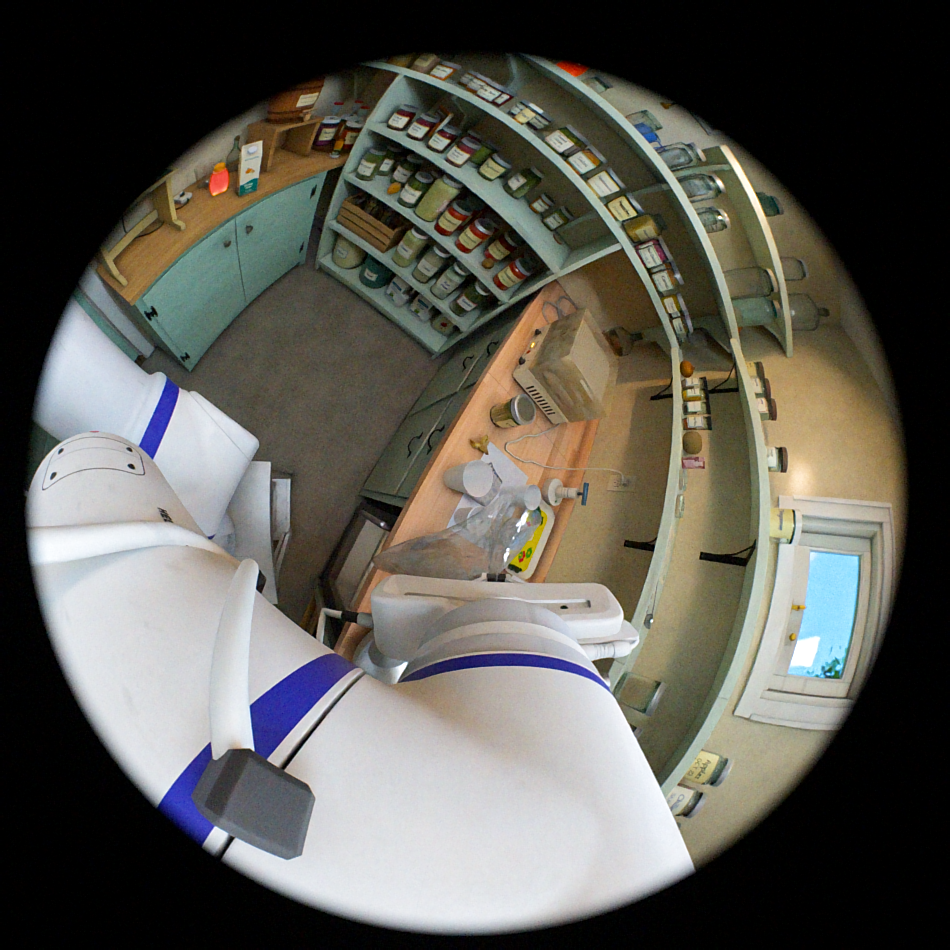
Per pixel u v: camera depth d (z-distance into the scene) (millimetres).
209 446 221
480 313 1278
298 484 1192
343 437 1320
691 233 359
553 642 84
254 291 782
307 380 1168
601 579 742
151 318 271
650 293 596
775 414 374
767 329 457
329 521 1300
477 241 740
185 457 188
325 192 693
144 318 243
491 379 779
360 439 1378
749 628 248
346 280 1106
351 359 1297
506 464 830
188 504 208
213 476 237
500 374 799
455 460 719
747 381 420
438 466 689
